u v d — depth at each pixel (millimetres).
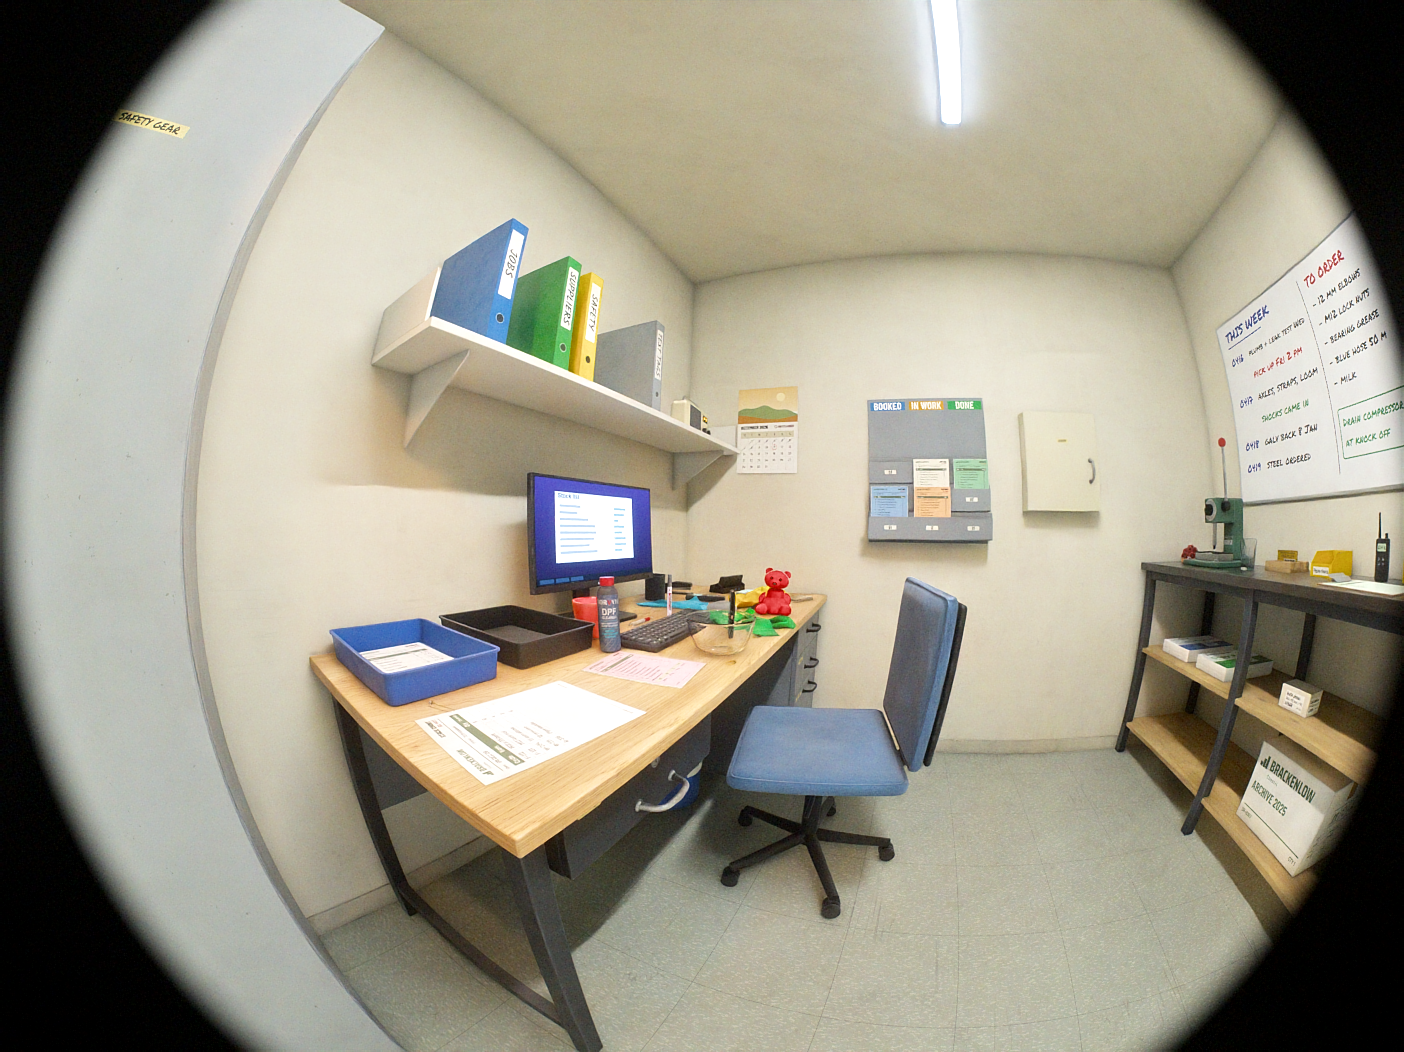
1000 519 1551
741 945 680
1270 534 629
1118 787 917
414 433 813
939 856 918
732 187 1402
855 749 948
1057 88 544
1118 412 1292
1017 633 1488
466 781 371
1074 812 899
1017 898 636
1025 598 1484
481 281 763
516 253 772
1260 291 481
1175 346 1107
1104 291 1279
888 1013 407
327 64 182
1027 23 371
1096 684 1287
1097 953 319
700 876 952
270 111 154
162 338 149
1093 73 411
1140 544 1236
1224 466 800
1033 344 1474
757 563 2011
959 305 1623
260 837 322
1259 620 647
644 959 623
